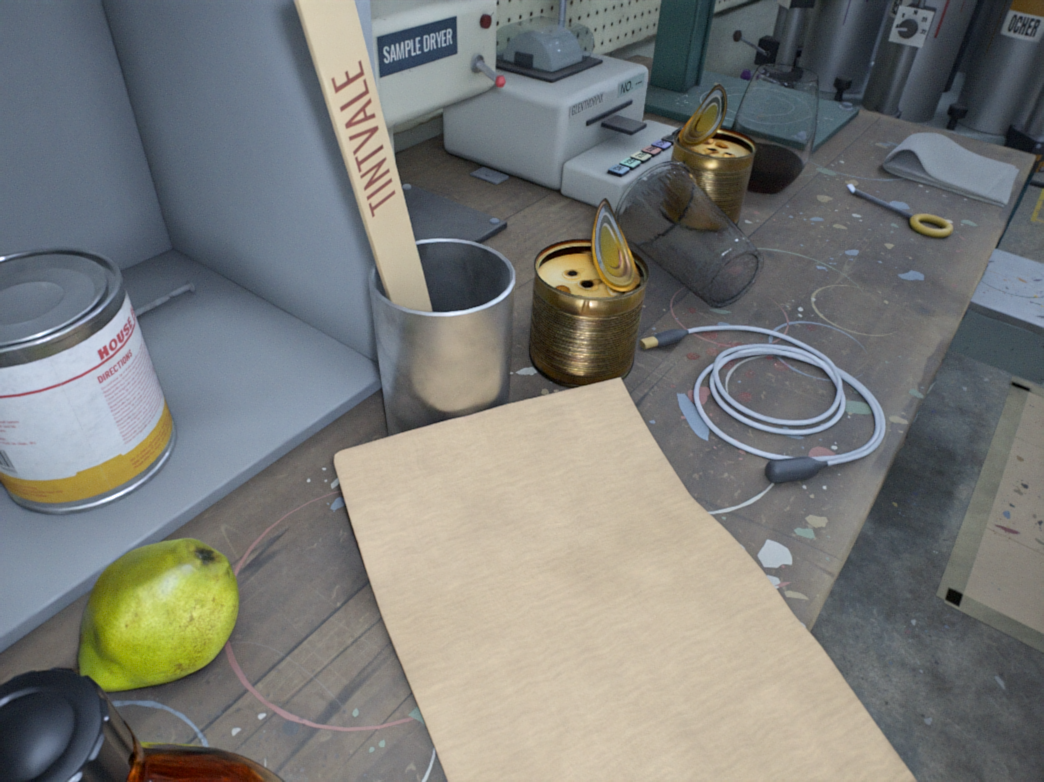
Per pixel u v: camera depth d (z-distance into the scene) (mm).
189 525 445
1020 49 1100
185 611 334
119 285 404
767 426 526
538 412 476
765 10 1703
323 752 343
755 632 396
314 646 386
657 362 587
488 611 399
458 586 412
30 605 384
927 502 1682
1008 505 1680
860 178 890
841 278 700
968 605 1464
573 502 454
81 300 400
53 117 546
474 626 391
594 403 496
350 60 321
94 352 388
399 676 375
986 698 1309
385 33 531
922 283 699
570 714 357
